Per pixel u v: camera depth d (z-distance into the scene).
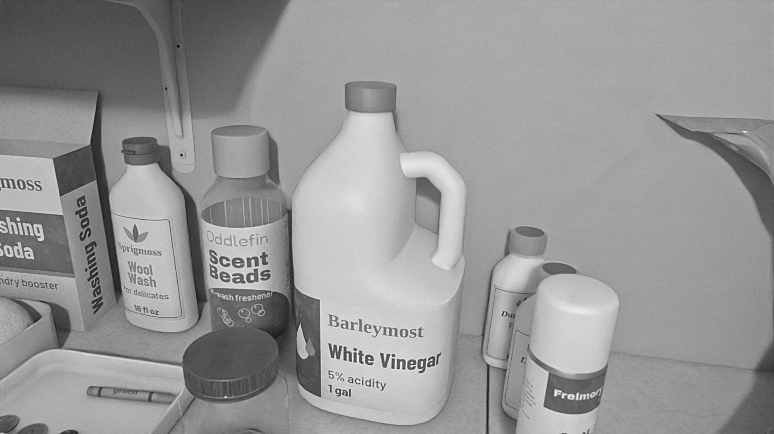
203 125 0.616
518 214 0.587
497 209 0.590
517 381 0.497
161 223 0.578
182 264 0.606
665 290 0.588
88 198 0.614
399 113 0.572
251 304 0.563
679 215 0.558
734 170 0.534
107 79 0.618
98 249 0.639
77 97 0.619
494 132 0.562
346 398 0.500
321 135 0.596
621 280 0.592
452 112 0.562
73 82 0.626
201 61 0.591
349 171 0.453
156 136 0.631
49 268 0.603
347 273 0.460
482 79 0.546
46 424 0.486
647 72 0.517
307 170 0.474
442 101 0.560
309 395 0.517
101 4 0.589
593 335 0.337
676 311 0.594
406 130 0.577
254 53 0.578
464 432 0.497
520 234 0.539
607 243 0.581
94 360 0.549
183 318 0.623
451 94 0.556
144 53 0.599
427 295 0.462
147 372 0.542
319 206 0.451
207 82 0.598
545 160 0.563
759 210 0.543
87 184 0.611
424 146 0.580
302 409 0.519
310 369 0.505
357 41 0.555
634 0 0.499
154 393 0.515
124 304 0.635
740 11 0.487
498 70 0.540
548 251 0.596
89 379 0.543
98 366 0.551
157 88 0.611
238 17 0.568
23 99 0.627
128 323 0.645
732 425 0.516
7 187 0.575
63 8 0.598
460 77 0.549
